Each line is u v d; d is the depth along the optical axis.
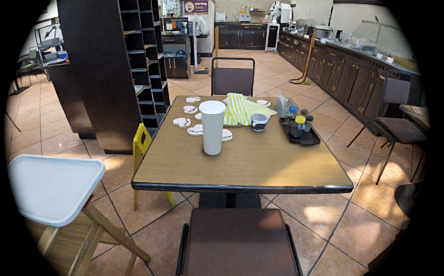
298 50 4.445
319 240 1.099
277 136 0.804
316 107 2.739
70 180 0.582
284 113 0.981
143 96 1.787
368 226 1.149
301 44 4.254
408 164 1.656
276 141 0.773
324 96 3.123
